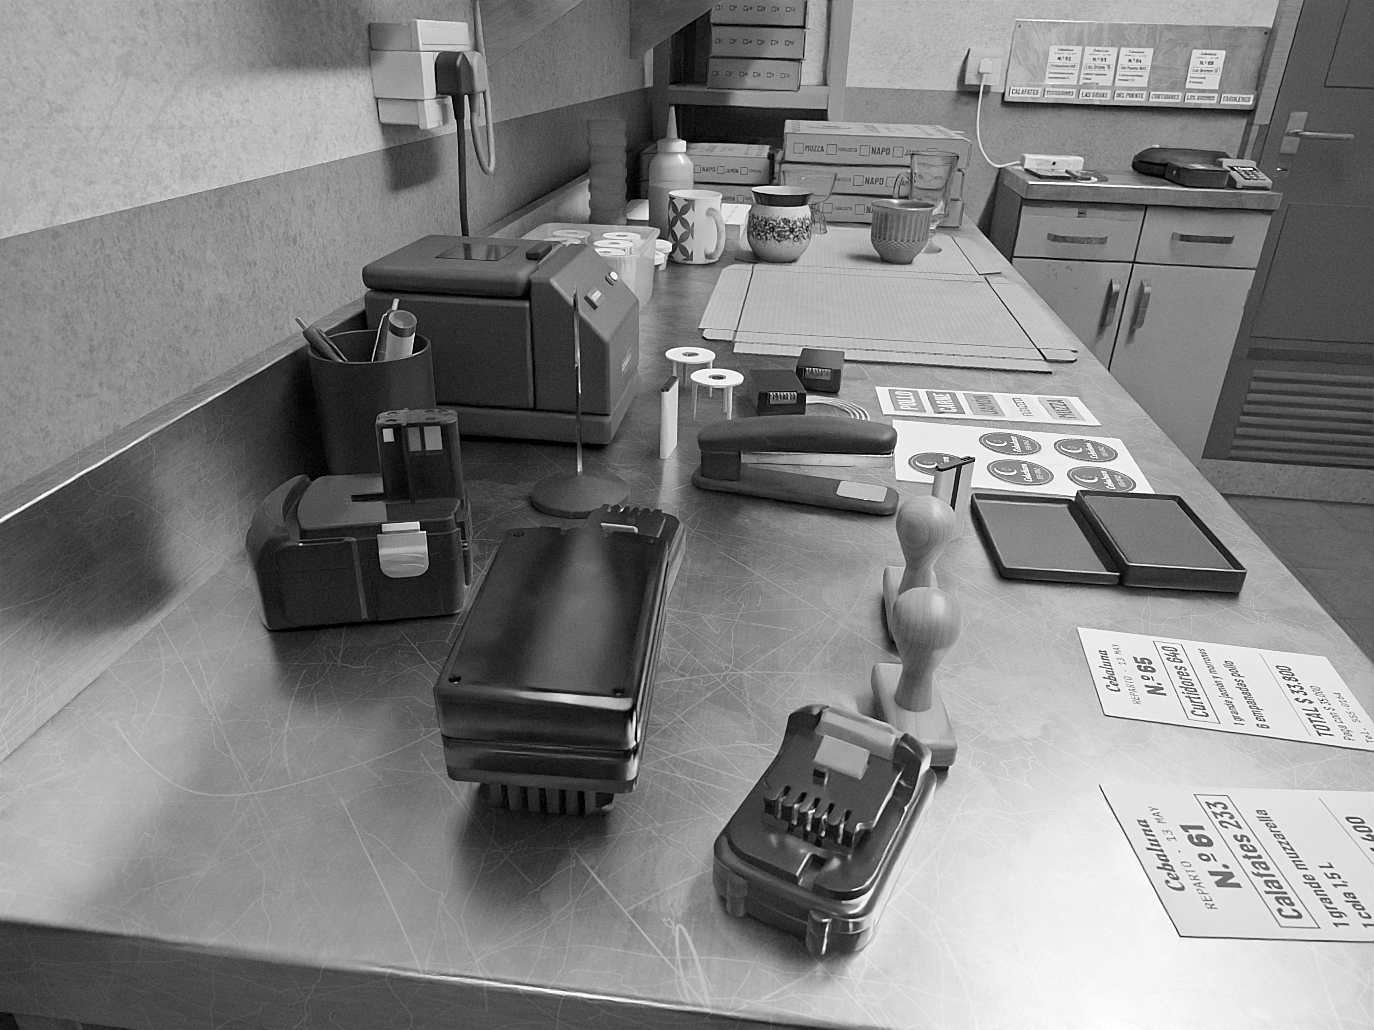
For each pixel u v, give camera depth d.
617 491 0.663
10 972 0.354
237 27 0.612
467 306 0.709
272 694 0.463
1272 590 0.581
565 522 0.637
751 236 1.390
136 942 0.338
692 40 2.500
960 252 1.521
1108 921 0.355
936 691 0.452
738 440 0.666
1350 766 0.438
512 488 0.683
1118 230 2.295
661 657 0.500
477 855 0.375
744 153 1.853
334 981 0.334
